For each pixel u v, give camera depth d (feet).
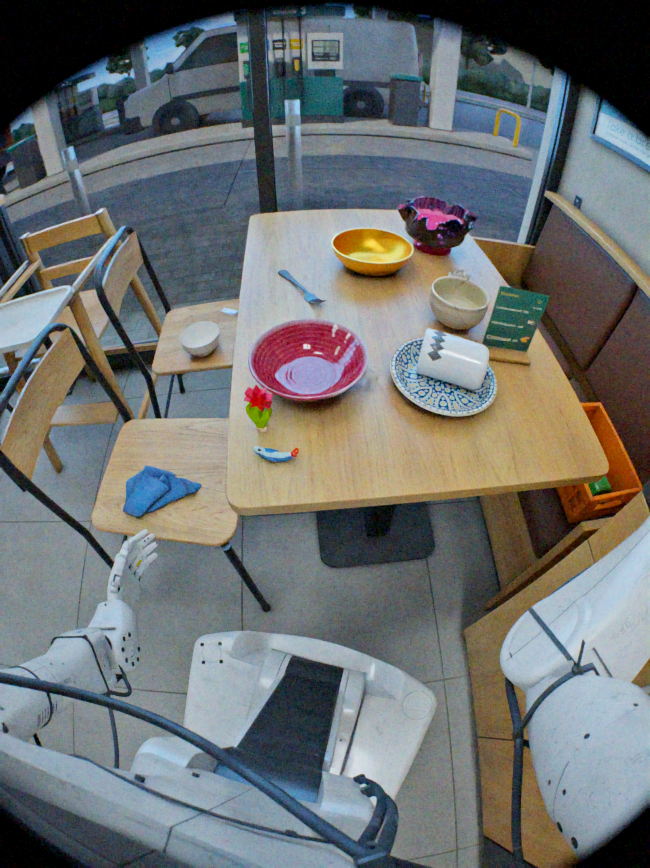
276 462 2.101
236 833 0.364
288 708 1.853
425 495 2.020
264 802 0.681
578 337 3.743
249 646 2.798
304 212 3.751
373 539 4.438
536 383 2.419
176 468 3.196
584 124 2.626
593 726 0.509
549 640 0.822
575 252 3.518
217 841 0.305
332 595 4.153
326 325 2.385
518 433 2.200
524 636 0.916
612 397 3.307
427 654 3.800
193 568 4.296
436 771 3.135
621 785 0.346
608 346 3.283
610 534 1.596
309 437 2.181
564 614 0.852
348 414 2.262
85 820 0.245
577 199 3.345
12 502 4.690
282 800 0.451
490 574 4.227
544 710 0.662
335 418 2.247
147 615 3.996
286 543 4.460
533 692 0.755
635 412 2.996
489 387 2.270
